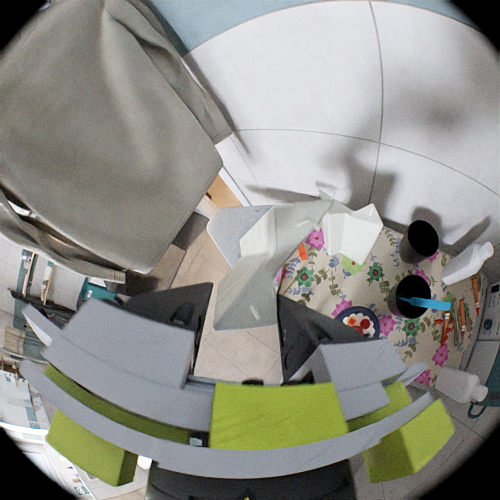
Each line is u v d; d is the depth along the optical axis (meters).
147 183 0.318
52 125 0.123
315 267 0.417
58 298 1.519
